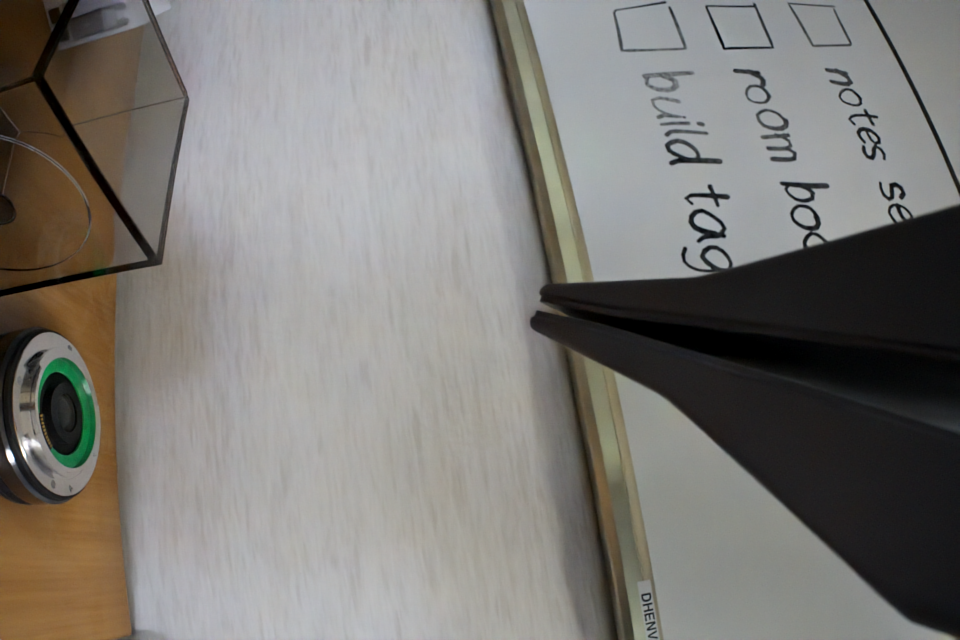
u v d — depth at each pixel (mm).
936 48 353
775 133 328
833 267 76
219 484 289
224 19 374
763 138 327
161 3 269
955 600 55
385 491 289
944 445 61
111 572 251
